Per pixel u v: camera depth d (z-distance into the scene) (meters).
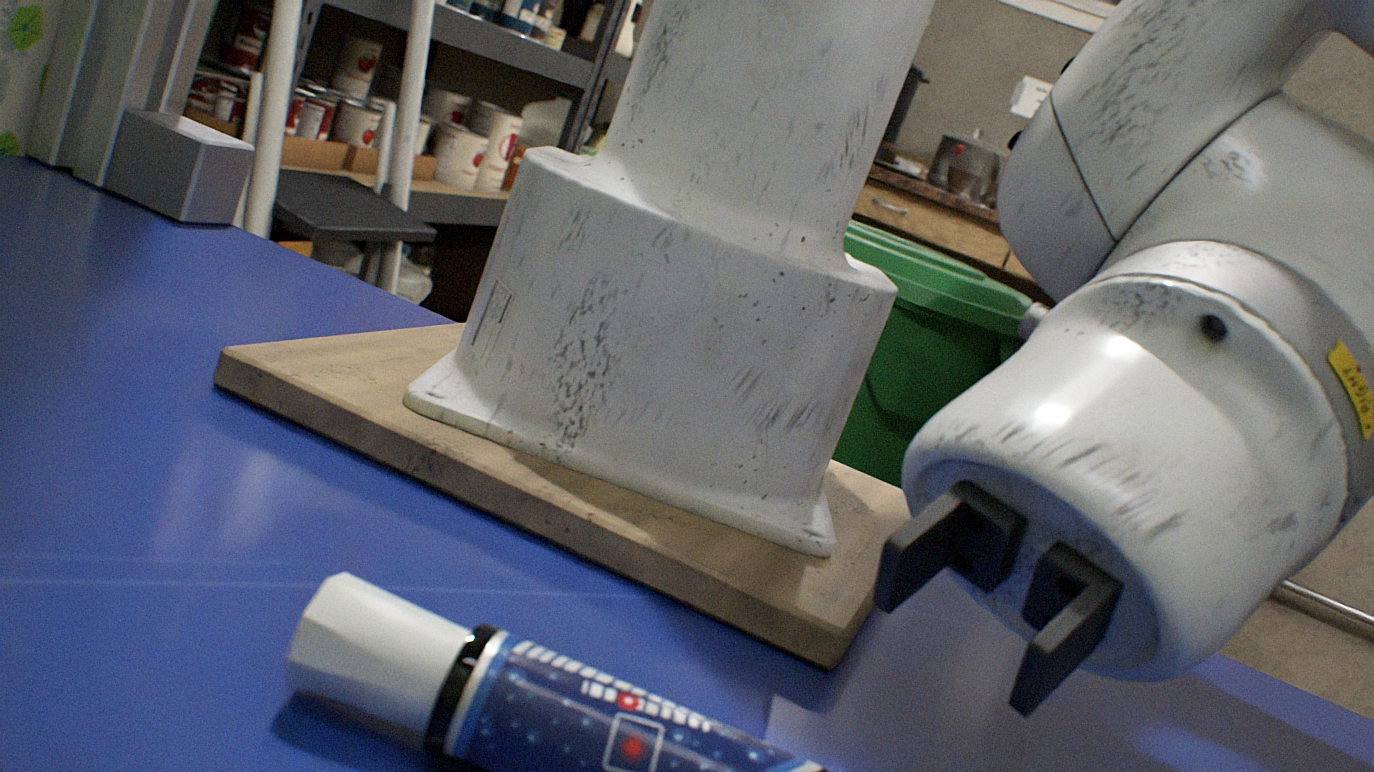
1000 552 0.272
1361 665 1.384
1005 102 4.809
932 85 4.868
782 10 0.378
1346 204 0.307
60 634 0.227
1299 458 0.273
